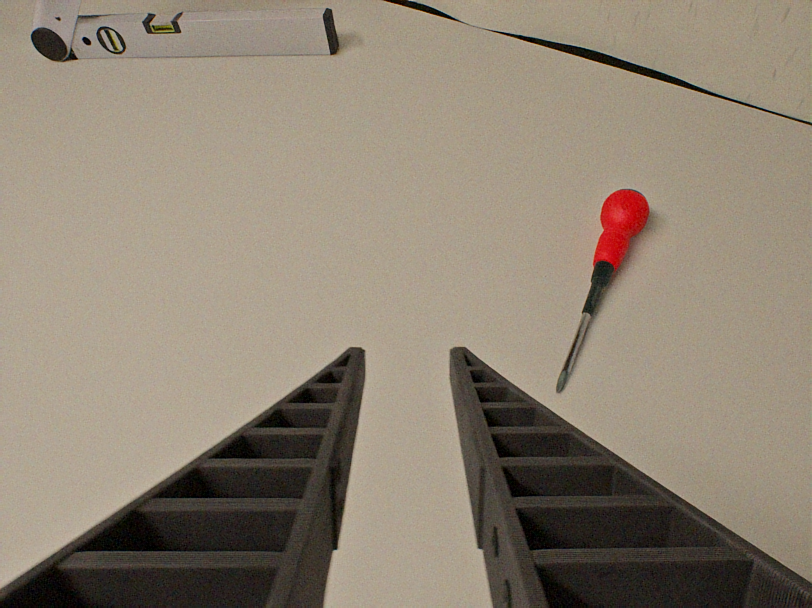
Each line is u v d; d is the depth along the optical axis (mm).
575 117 591
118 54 752
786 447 357
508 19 699
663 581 77
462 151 571
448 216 514
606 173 533
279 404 130
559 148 561
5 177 610
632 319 428
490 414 130
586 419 381
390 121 614
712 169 524
